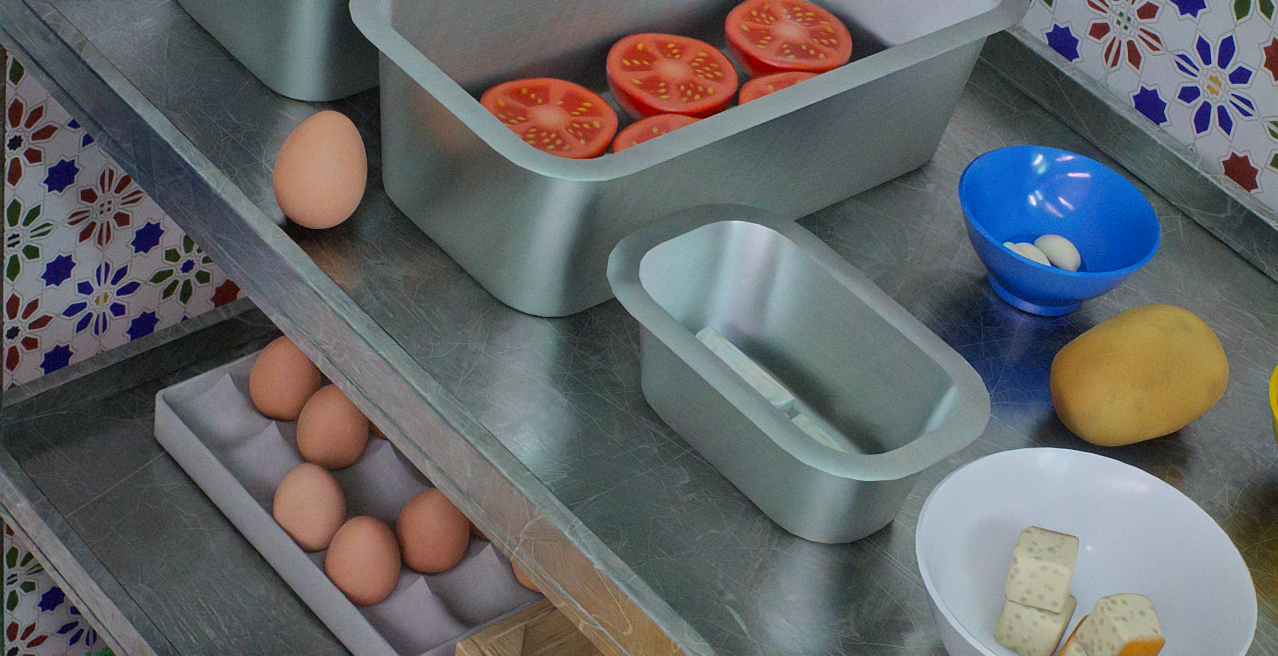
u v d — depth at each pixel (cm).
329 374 113.4
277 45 124.6
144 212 164.1
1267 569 112.5
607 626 103.0
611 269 110.4
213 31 129.1
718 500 110.2
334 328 111.7
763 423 104.5
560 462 110.4
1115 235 125.0
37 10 124.4
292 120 125.6
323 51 124.3
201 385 154.8
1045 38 145.6
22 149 153.5
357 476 152.9
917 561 109.4
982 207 124.9
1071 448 116.6
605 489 109.6
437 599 145.8
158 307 170.4
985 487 105.3
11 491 146.5
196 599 145.4
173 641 142.7
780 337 115.8
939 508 103.1
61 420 154.4
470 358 114.5
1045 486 106.5
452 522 146.3
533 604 131.6
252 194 120.7
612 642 103.1
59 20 124.0
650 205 115.6
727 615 105.1
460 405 107.9
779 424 104.6
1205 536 104.4
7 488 146.8
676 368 110.2
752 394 105.8
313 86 125.8
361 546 143.2
